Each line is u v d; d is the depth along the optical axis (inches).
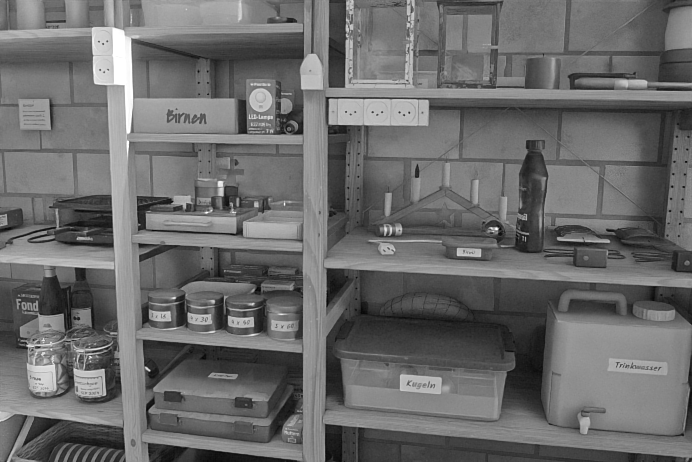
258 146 72.68
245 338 55.00
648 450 49.52
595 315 52.77
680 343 49.63
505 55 66.11
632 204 66.09
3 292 82.45
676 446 49.42
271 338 54.97
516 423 53.29
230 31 50.36
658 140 64.59
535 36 65.21
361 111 49.55
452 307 62.68
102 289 79.53
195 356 74.66
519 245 56.59
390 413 54.95
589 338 50.91
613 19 63.54
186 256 76.61
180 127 53.27
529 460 72.70
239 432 57.16
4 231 70.28
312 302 52.76
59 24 70.13
